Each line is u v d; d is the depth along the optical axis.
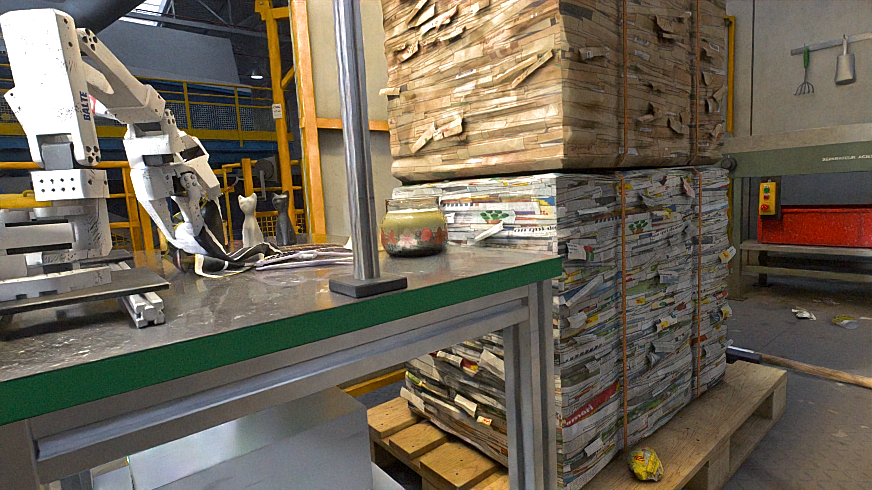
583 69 0.887
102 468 1.431
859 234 2.474
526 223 0.920
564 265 0.890
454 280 0.486
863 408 1.520
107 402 0.307
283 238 0.919
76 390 0.288
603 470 1.050
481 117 1.004
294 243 0.934
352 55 0.429
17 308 0.354
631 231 1.046
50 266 0.434
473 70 1.005
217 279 0.578
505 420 1.037
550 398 0.620
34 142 0.434
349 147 0.445
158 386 0.325
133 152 0.579
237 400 0.360
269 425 0.824
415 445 1.199
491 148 0.990
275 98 3.248
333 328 0.399
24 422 0.281
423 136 1.149
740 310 2.678
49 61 0.419
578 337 0.917
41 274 0.415
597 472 1.000
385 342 0.459
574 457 0.938
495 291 0.526
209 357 0.336
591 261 0.945
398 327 0.455
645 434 1.140
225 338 0.343
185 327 0.360
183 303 0.448
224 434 0.802
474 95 1.013
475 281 0.504
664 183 1.118
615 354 1.039
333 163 1.504
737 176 2.836
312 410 0.872
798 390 1.670
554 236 0.870
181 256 0.656
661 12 1.079
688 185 1.193
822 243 2.607
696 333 1.313
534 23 0.870
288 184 3.323
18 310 0.355
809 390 1.665
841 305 2.659
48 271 0.432
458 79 1.044
